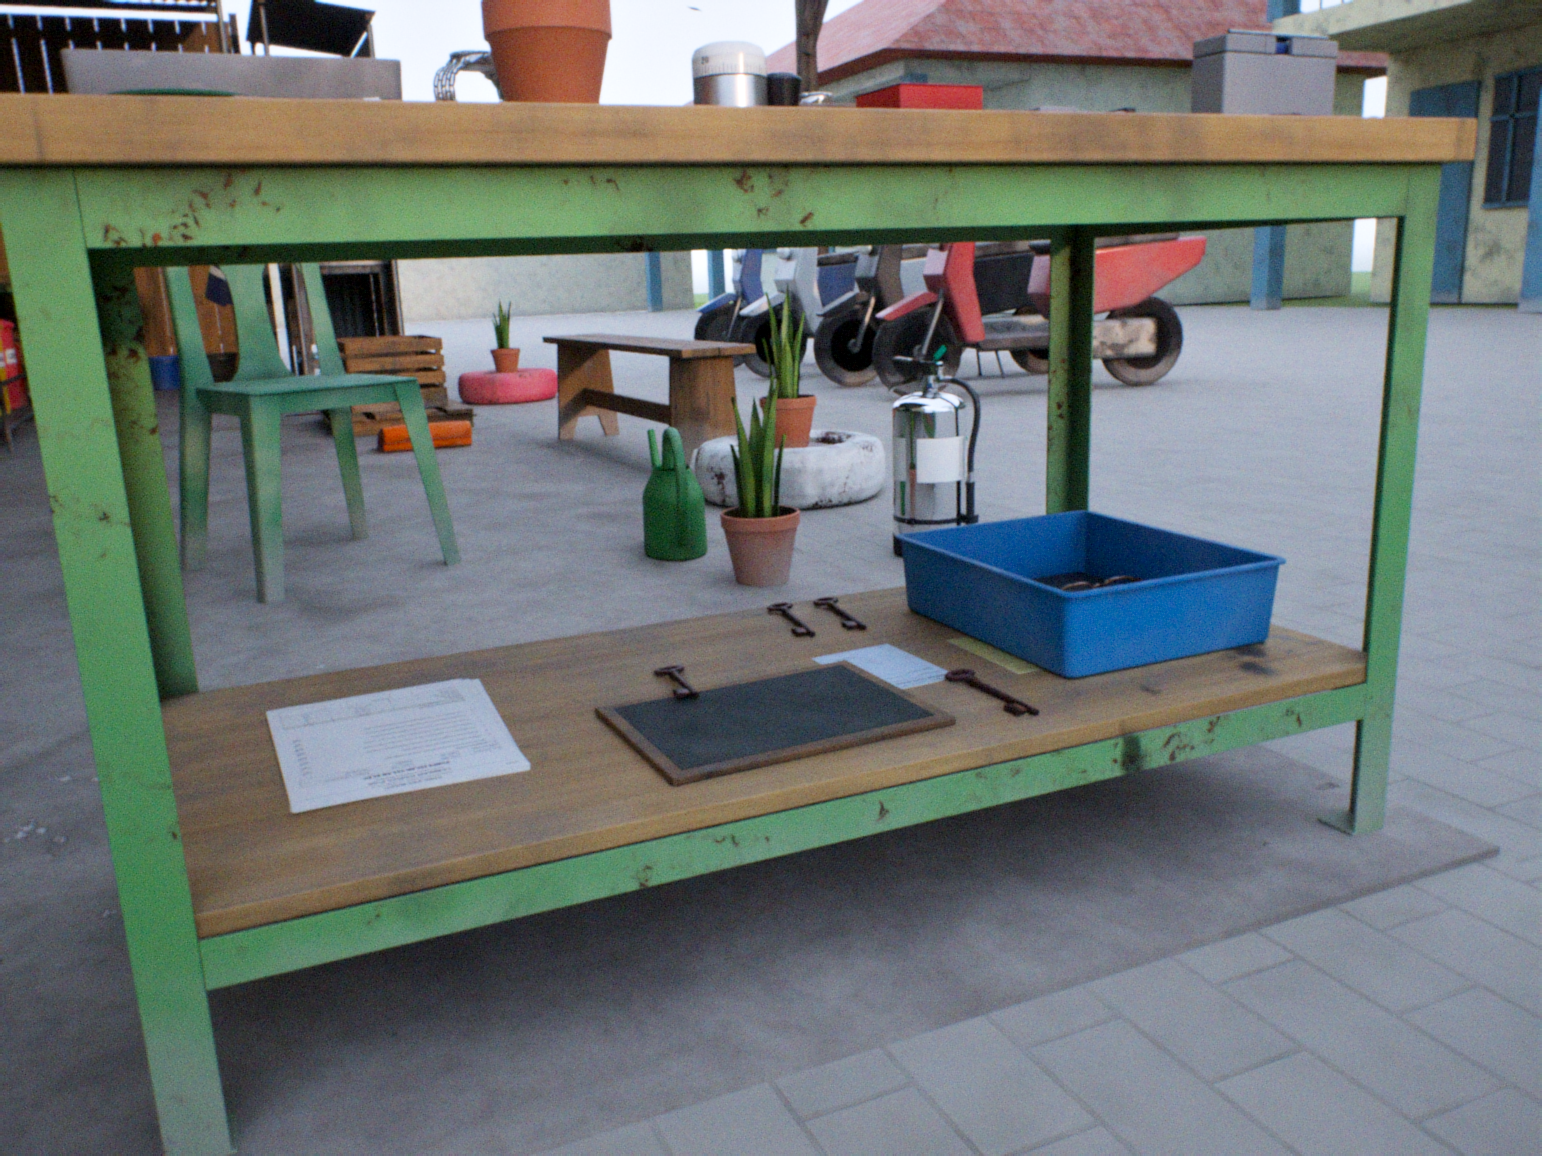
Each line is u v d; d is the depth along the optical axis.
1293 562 2.674
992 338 6.208
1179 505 3.343
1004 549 1.684
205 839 1.026
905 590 1.735
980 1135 0.948
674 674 1.372
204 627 2.458
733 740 1.175
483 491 3.960
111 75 0.957
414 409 2.842
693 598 2.532
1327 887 1.278
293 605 2.604
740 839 1.068
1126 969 1.160
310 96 1.015
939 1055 1.046
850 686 1.314
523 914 1.001
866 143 0.963
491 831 1.020
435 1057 1.054
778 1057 1.036
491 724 1.263
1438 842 1.365
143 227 0.796
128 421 1.328
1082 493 1.820
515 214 0.887
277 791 1.119
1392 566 1.324
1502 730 1.700
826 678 1.344
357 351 5.673
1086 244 1.740
